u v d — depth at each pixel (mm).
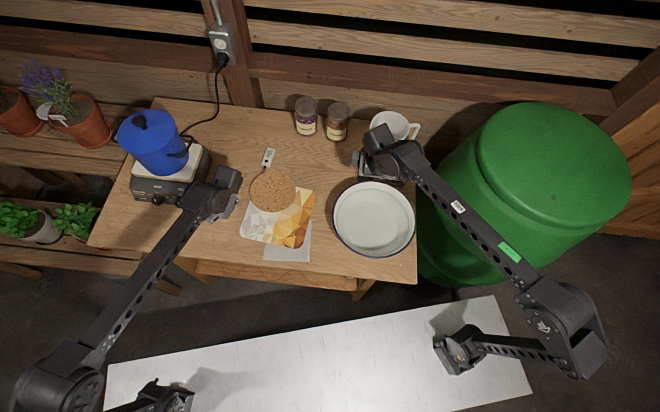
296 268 915
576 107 1014
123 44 1044
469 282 1201
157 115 850
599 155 842
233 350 958
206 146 1091
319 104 1247
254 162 1070
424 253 1250
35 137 1153
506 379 951
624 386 1581
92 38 1051
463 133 1308
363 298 1724
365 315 1685
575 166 818
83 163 1112
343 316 1679
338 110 1018
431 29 2739
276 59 1040
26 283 1693
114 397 894
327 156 1092
